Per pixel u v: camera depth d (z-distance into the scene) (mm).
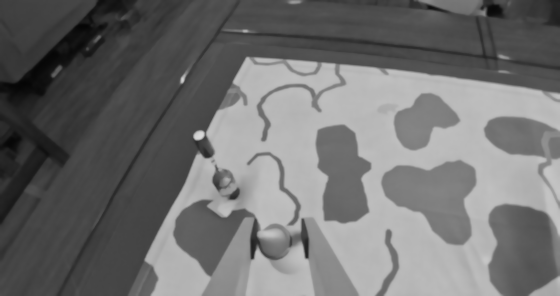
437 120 317
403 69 370
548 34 379
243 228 174
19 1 1470
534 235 226
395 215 263
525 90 325
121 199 310
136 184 319
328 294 104
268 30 455
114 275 261
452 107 325
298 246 187
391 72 368
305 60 402
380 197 275
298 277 243
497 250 230
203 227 280
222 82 398
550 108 305
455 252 236
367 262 243
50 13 1679
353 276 238
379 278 234
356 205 274
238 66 413
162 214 294
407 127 317
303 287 238
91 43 1924
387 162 296
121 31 2044
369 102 344
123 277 259
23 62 1611
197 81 406
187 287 248
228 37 458
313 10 473
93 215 302
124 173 332
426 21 424
